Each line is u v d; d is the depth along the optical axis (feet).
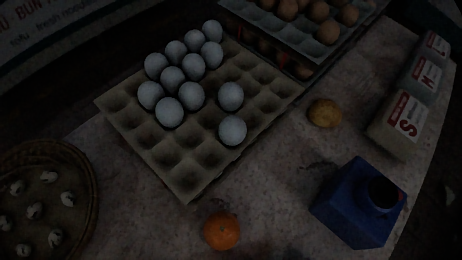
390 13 7.519
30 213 1.060
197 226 1.265
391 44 2.213
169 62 1.424
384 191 1.066
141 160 1.447
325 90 1.822
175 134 1.217
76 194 1.209
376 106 1.770
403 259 3.535
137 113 1.305
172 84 1.261
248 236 1.251
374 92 1.846
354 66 1.991
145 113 1.271
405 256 3.560
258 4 1.591
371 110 1.746
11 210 1.124
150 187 1.363
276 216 1.313
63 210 1.156
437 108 1.808
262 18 1.476
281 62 1.491
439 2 6.046
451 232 3.742
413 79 1.646
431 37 1.991
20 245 0.974
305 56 1.317
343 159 1.518
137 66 5.485
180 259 1.175
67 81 5.166
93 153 1.452
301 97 1.675
